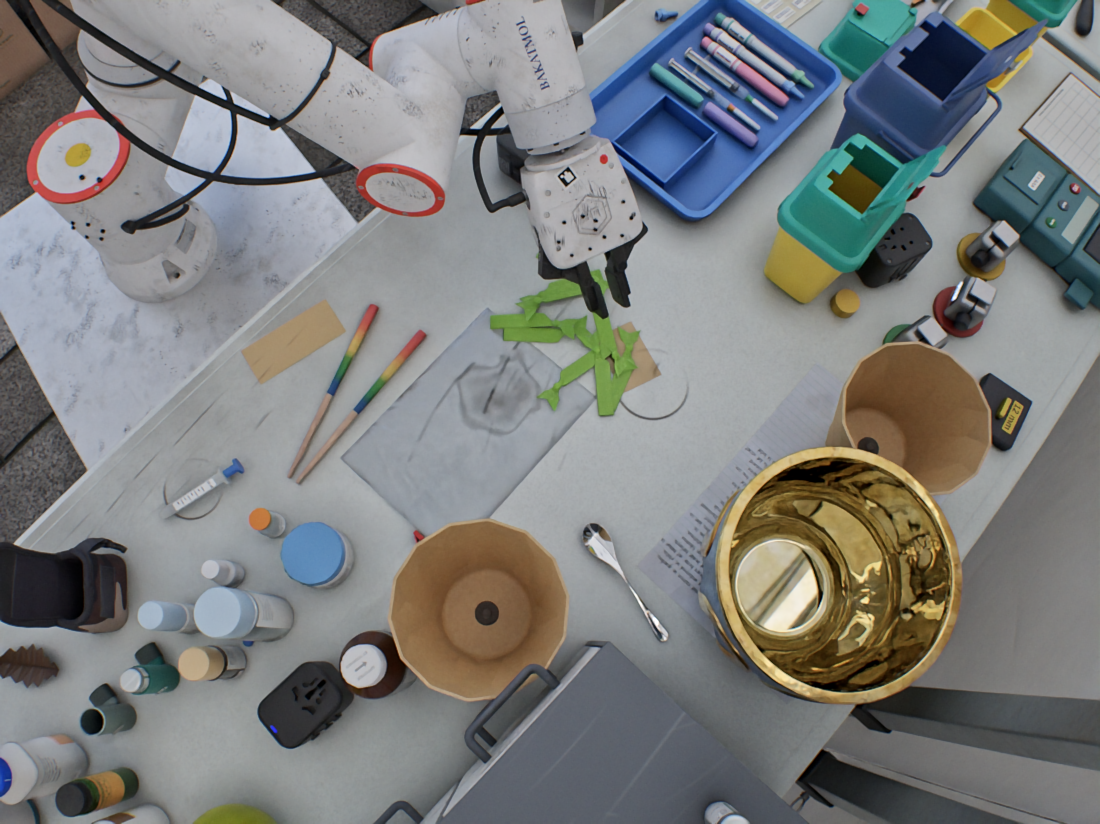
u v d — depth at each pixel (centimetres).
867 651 68.5
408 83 66.4
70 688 73.0
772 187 91.4
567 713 54.6
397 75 67.1
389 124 62.8
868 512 71.2
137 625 75.2
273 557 77.6
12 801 60.9
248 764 71.5
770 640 74.0
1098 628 71.0
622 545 78.6
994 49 70.0
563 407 82.8
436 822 54.2
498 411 82.5
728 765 53.6
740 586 76.5
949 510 80.0
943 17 72.6
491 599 76.1
